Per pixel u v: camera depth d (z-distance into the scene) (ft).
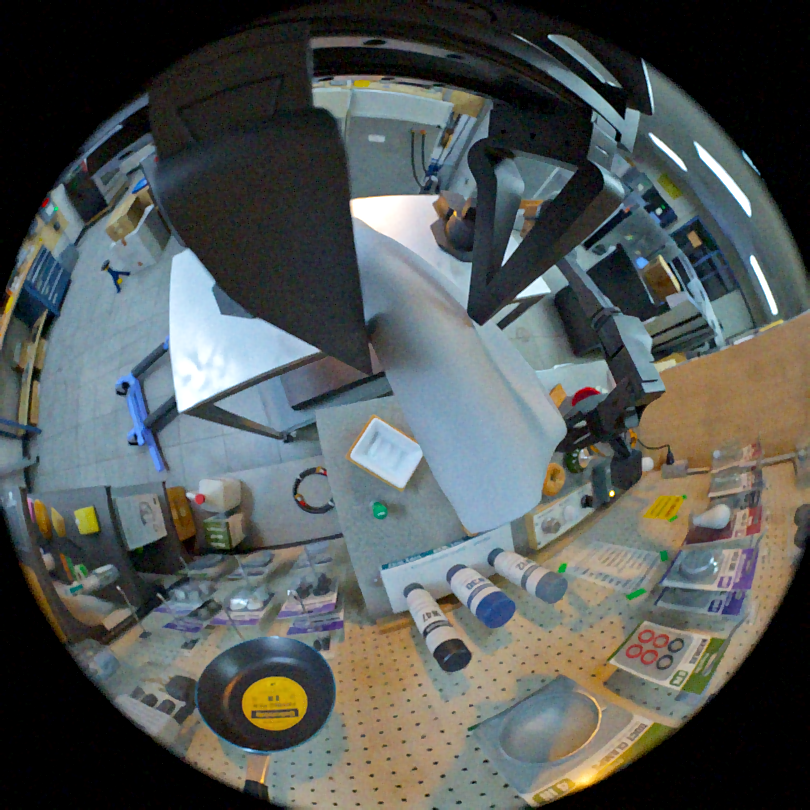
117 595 0.826
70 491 0.853
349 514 1.448
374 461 1.476
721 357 1.178
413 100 2.486
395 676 0.804
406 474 1.444
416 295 0.208
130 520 1.448
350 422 1.566
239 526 3.041
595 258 8.706
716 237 6.115
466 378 0.172
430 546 1.528
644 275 3.850
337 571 2.280
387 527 1.489
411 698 0.633
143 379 3.394
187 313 1.287
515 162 4.097
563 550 1.625
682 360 6.487
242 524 3.164
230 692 0.375
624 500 1.922
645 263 4.289
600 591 0.968
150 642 0.562
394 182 4.893
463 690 0.636
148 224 2.821
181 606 0.944
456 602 1.369
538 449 0.185
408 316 0.192
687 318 3.838
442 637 0.788
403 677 0.792
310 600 1.314
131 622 0.651
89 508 0.932
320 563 2.007
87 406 2.657
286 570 2.373
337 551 2.880
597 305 0.764
